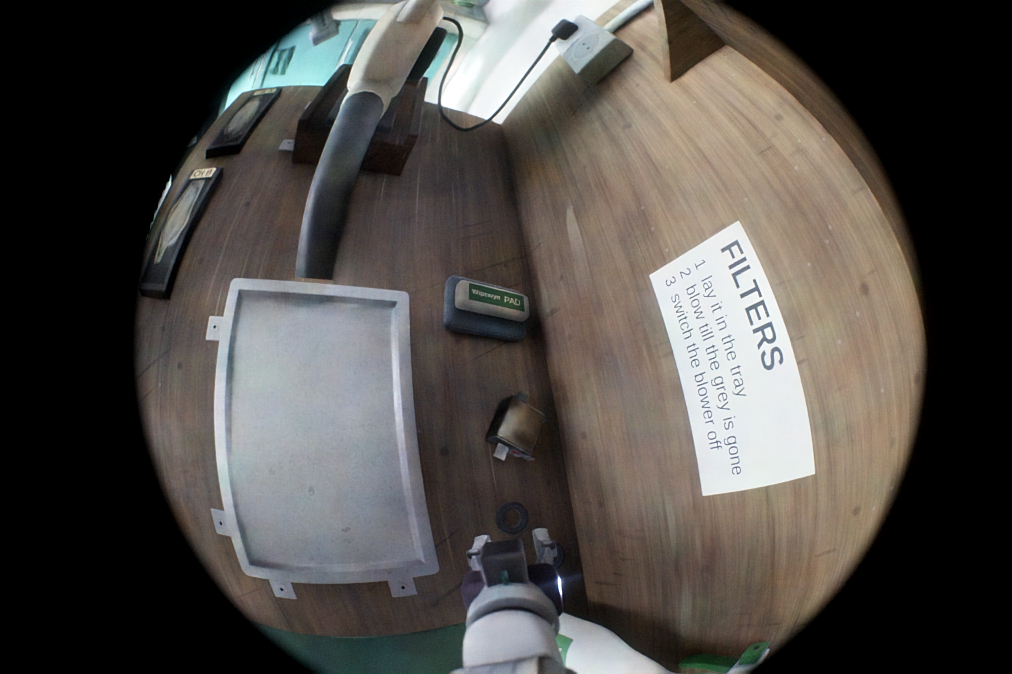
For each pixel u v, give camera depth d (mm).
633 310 319
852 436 135
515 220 497
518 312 379
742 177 215
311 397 255
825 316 164
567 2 441
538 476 363
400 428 291
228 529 153
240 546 145
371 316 316
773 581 155
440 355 351
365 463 263
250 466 196
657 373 292
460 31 318
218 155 226
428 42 253
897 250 96
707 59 211
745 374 220
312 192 193
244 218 254
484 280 421
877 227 112
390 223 370
